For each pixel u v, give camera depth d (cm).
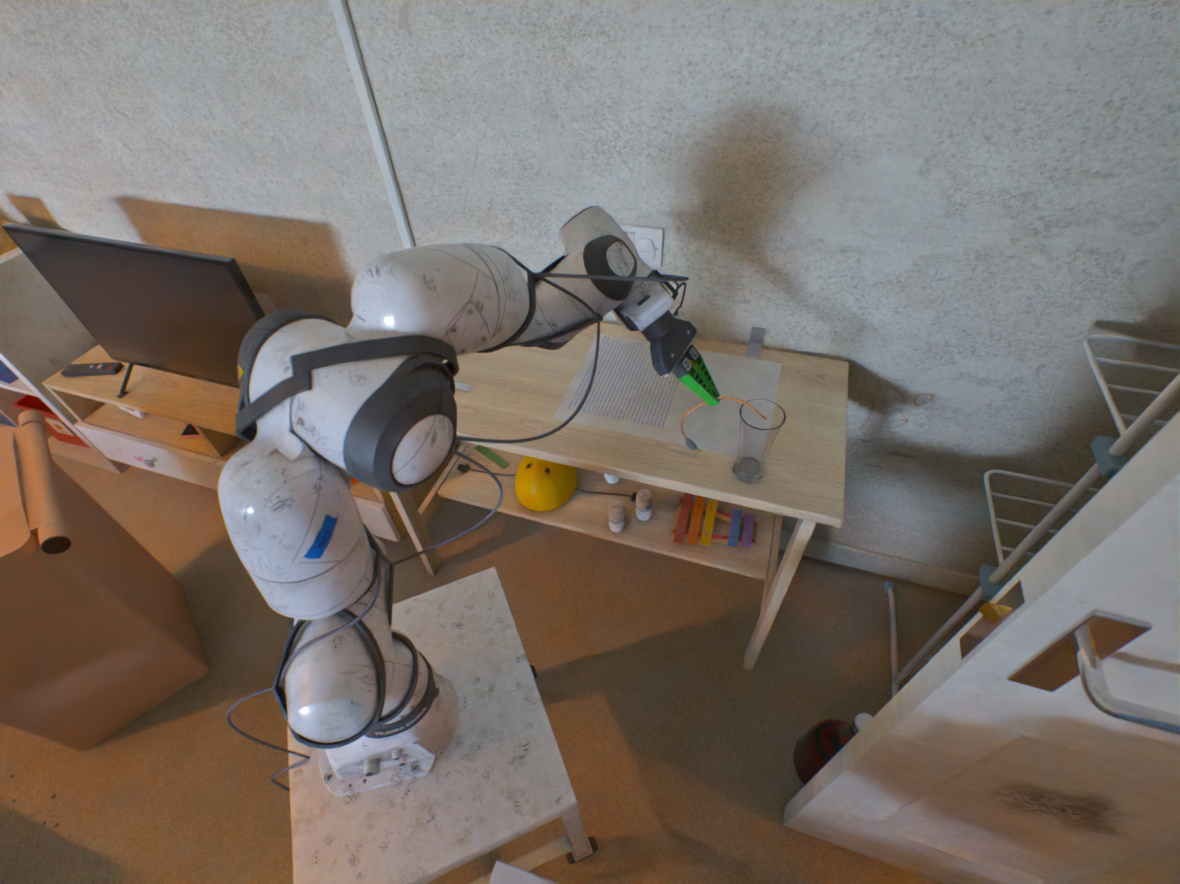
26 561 109.3
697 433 108.4
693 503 154.9
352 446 44.6
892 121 90.2
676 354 87.8
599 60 97.5
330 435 45.7
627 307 83.2
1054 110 83.0
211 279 129.6
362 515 164.6
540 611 165.0
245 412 49.3
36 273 172.9
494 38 100.3
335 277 155.8
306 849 81.1
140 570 150.3
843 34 84.6
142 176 152.3
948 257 101.7
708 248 115.1
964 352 113.2
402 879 78.2
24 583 111.3
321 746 60.9
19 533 108.4
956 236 98.9
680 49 92.5
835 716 142.1
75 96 140.2
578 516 156.0
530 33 97.9
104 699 139.0
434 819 82.9
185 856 127.7
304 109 122.4
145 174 151.4
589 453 106.1
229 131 132.8
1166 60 75.7
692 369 90.5
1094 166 86.0
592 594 168.0
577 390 118.4
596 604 165.7
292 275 160.8
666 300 79.0
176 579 175.6
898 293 109.2
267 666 157.1
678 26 90.4
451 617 104.7
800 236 107.5
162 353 160.2
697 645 156.1
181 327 147.6
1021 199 92.0
